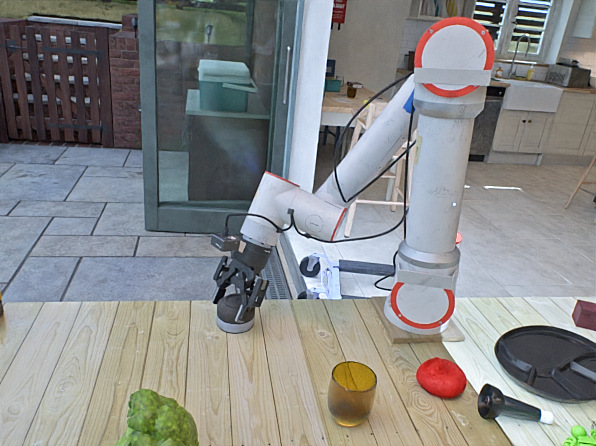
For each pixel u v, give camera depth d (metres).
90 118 5.025
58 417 0.792
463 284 2.950
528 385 0.945
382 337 1.078
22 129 4.603
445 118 0.794
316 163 5.009
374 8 5.309
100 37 4.409
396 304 0.925
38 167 4.096
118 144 4.807
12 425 0.769
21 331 0.977
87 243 2.959
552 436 0.859
